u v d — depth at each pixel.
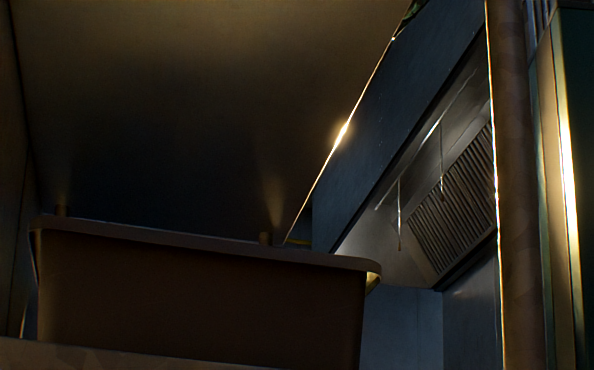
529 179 0.783
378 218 6.901
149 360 0.637
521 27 0.841
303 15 1.416
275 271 0.847
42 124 1.763
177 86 1.623
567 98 1.640
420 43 4.440
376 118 5.158
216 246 0.822
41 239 0.805
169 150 1.862
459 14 3.901
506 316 0.750
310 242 7.800
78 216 2.213
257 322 0.828
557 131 1.692
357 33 1.460
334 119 1.728
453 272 6.616
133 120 1.744
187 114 1.719
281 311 0.838
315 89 1.626
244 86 1.620
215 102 1.675
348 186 5.689
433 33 4.246
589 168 1.593
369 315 7.812
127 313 0.794
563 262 1.624
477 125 5.358
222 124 1.754
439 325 7.968
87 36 1.472
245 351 0.817
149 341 0.793
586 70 1.664
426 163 6.182
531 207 0.774
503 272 0.765
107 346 0.780
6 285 1.667
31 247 0.832
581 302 1.511
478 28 3.653
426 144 6.016
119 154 1.884
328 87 1.619
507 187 0.783
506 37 0.831
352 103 1.670
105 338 0.781
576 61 1.669
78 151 1.874
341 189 5.876
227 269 0.833
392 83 4.887
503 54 0.826
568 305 1.582
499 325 5.725
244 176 1.973
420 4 1.893
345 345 0.848
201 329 0.810
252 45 1.497
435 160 5.997
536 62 1.855
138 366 0.633
